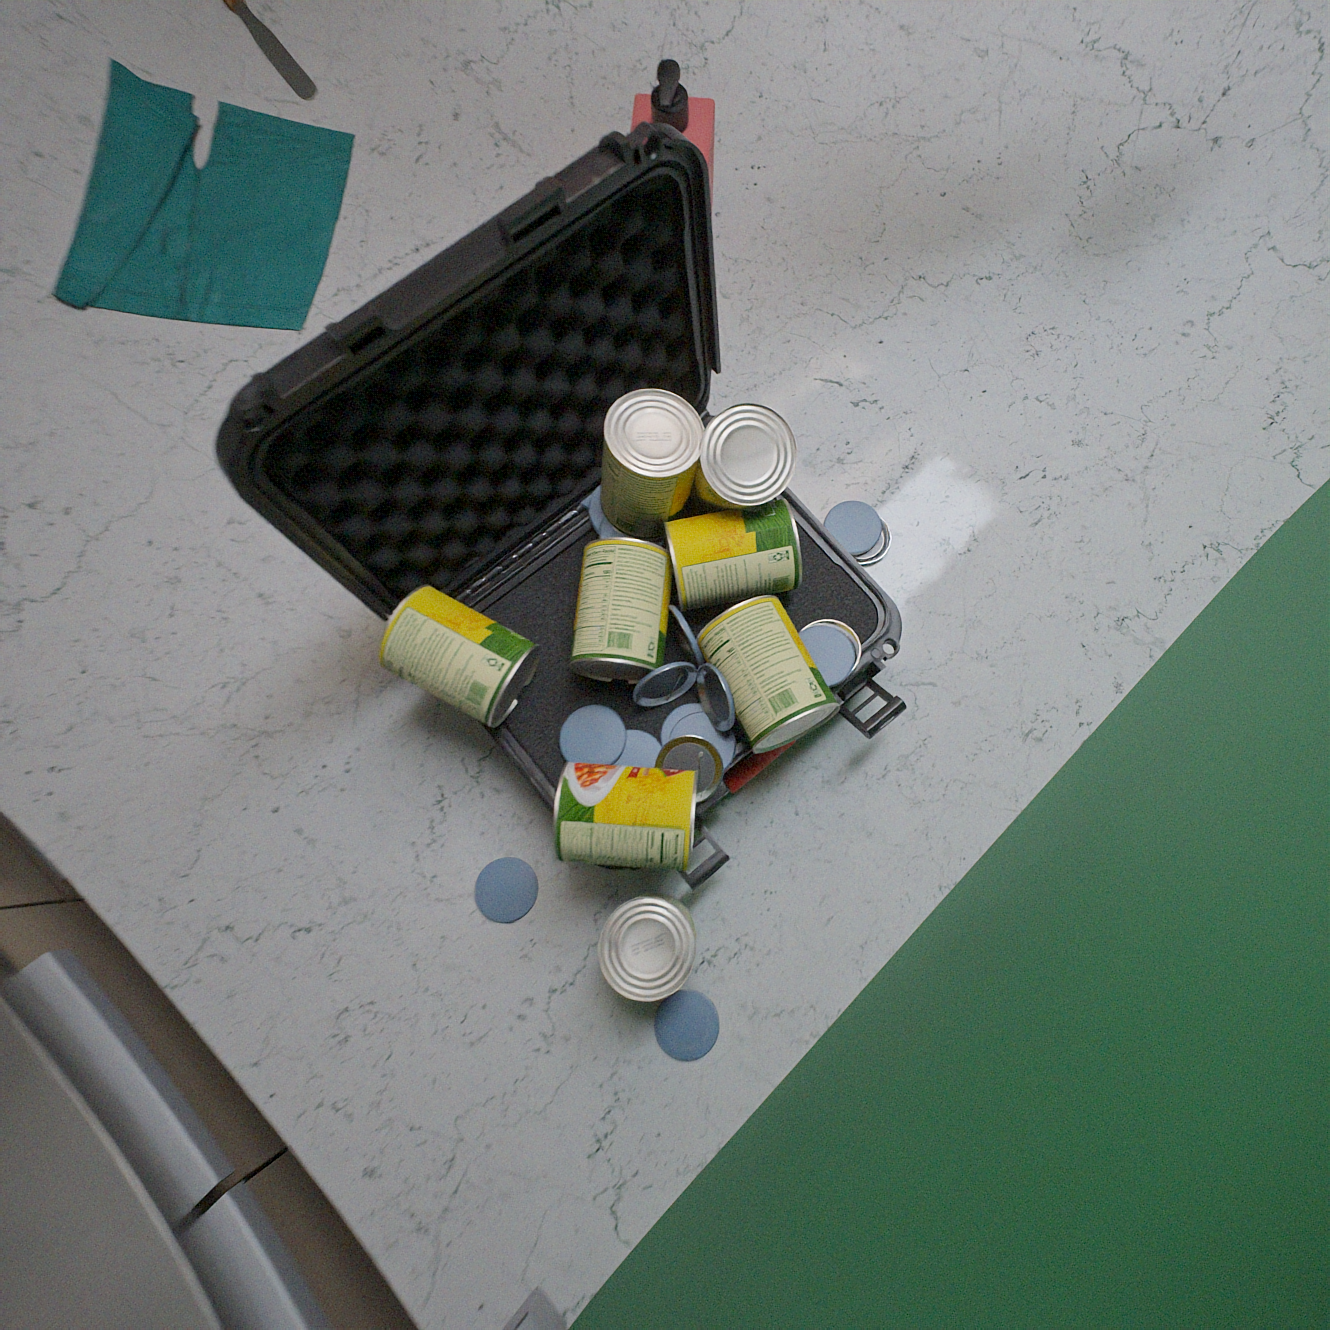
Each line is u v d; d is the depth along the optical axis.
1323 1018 0.274
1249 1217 0.245
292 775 0.763
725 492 0.623
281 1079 0.704
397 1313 0.812
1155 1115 0.295
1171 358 0.849
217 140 0.918
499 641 0.628
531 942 0.727
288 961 0.726
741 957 0.721
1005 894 0.605
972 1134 0.381
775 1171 0.546
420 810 0.754
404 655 0.621
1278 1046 0.278
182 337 0.869
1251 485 0.816
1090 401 0.839
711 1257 0.522
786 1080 0.688
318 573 0.808
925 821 0.746
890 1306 0.336
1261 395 0.838
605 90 0.934
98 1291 0.655
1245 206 0.885
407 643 0.618
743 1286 0.455
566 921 0.730
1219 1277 0.241
